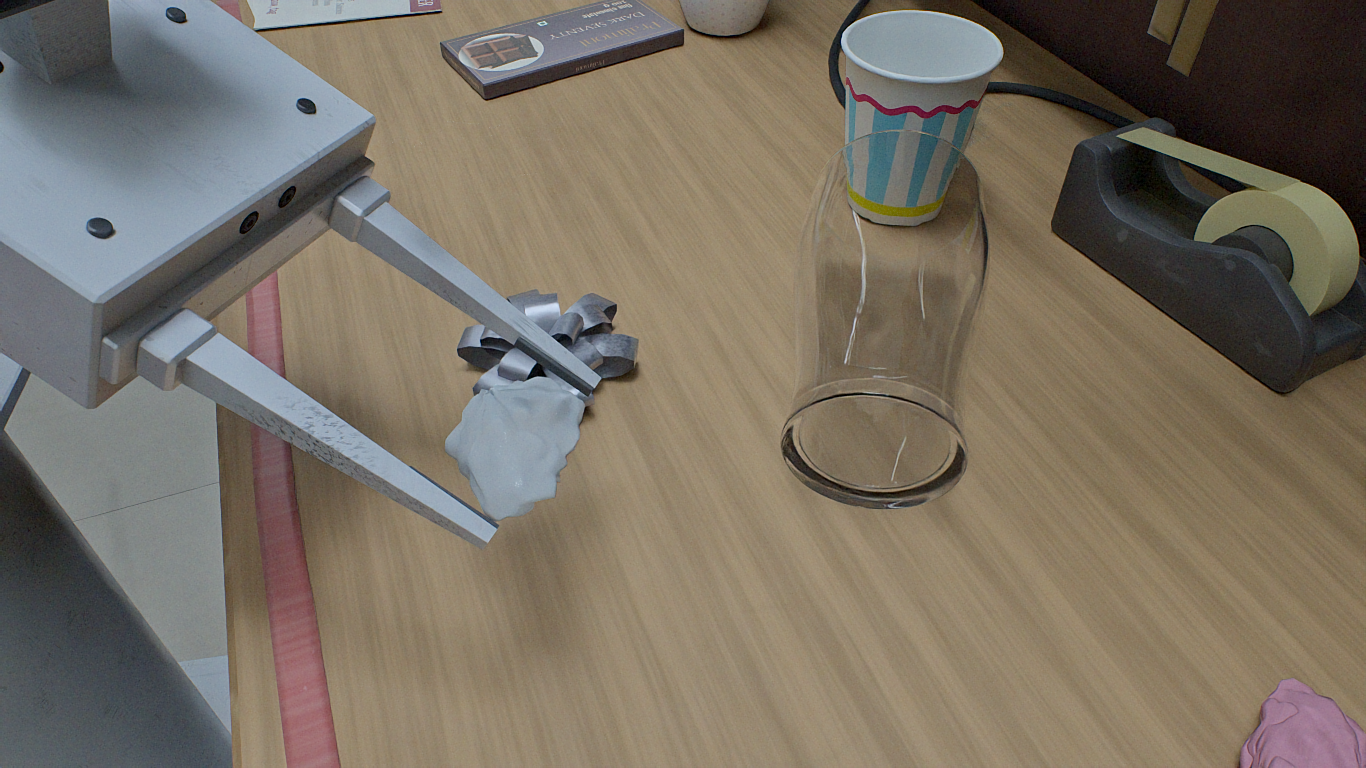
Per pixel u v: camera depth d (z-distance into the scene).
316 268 0.500
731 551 0.367
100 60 0.283
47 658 0.707
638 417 0.419
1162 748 0.309
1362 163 0.494
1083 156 0.478
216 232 0.272
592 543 0.370
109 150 0.266
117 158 0.266
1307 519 0.375
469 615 0.348
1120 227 0.472
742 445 0.407
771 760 0.307
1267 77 0.531
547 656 0.335
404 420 0.420
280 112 0.306
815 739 0.312
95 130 0.268
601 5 0.712
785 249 0.508
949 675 0.328
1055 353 0.447
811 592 0.353
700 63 0.668
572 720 0.318
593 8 0.709
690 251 0.508
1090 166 0.476
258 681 0.330
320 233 0.347
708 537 0.372
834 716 0.318
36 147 0.255
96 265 0.243
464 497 0.388
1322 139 0.511
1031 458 0.400
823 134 0.595
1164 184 0.495
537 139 0.594
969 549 0.366
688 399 0.427
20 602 0.671
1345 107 0.494
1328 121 0.505
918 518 0.377
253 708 0.322
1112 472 0.394
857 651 0.335
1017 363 0.442
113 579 0.793
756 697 0.323
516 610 0.349
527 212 0.536
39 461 1.538
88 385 0.263
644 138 0.594
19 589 0.667
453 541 0.372
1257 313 0.419
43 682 0.714
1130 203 0.497
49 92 0.268
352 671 0.332
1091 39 0.647
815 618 0.345
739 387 0.432
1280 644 0.336
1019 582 0.355
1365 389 0.427
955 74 0.508
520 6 0.742
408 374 0.441
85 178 0.257
